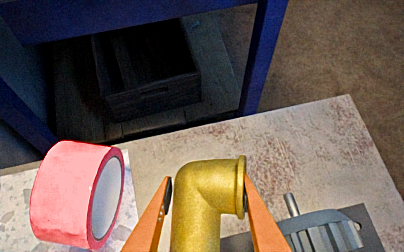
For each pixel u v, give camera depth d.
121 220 0.428
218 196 0.220
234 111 1.163
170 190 0.237
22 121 0.820
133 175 0.456
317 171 0.454
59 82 1.218
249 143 0.474
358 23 1.574
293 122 0.487
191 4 0.689
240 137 0.478
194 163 0.235
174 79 1.012
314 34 1.550
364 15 1.594
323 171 0.454
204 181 0.223
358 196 0.439
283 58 1.494
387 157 1.286
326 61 1.483
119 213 0.431
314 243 0.302
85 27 0.679
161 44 1.233
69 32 0.681
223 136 0.479
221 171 0.224
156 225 0.189
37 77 1.268
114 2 0.641
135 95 1.027
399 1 1.629
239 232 0.422
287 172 0.454
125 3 0.649
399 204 0.434
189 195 0.224
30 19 0.631
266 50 0.793
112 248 0.413
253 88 0.934
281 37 1.545
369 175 0.451
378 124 1.347
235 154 0.467
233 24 1.583
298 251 0.304
